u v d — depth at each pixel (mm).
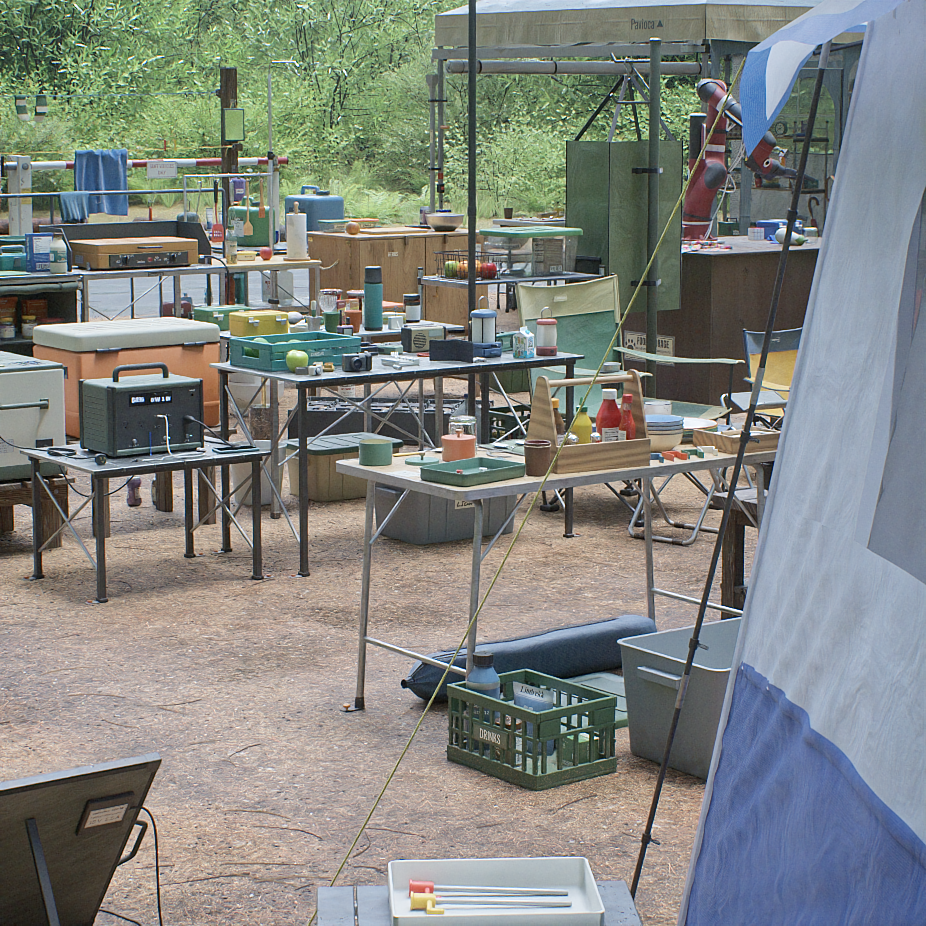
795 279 10777
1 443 8423
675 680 5748
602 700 5780
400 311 12455
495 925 3116
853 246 3896
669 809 5538
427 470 6011
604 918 3133
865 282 3798
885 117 3808
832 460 3857
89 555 7820
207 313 9445
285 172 30624
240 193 16196
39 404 8444
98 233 11851
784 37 3673
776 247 10851
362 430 11230
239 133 16198
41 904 4581
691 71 19146
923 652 3220
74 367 8787
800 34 3597
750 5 15417
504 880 3343
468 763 5884
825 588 3796
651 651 5857
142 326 9020
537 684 6044
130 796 4442
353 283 12326
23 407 8409
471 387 9554
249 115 30191
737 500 6536
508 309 17891
